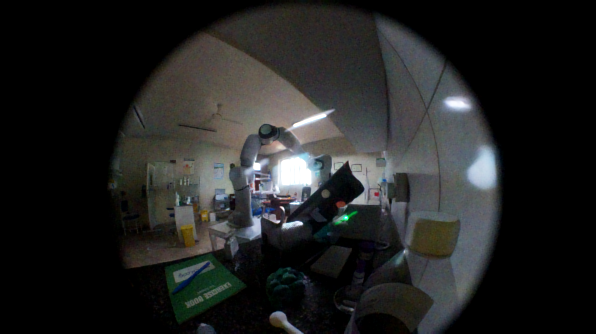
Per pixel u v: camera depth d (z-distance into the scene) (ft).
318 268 0.876
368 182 9.996
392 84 0.596
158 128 4.680
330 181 1.433
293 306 0.522
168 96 2.712
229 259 0.960
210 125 7.583
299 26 0.324
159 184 6.702
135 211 4.298
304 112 7.906
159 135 5.593
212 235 2.038
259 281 0.731
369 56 0.524
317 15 0.229
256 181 18.261
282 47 0.516
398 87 0.494
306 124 9.854
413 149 0.579
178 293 0.342
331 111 1.589
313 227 1.456
